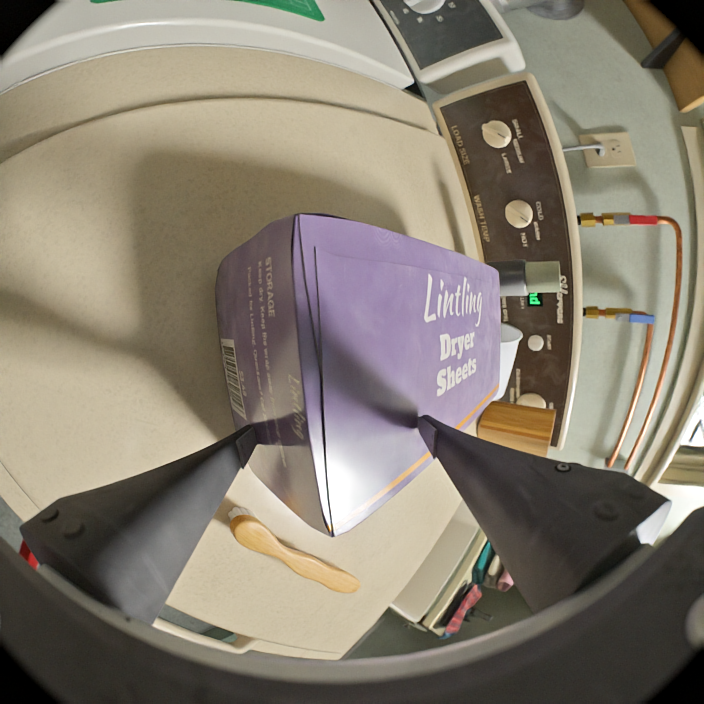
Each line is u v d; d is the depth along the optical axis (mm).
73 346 63
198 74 85
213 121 87
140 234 78
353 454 74
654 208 233
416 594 694
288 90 132
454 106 257
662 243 251
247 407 91
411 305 89
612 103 176
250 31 98
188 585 90
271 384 72
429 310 98
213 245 102
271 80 120
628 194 263
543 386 398
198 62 81
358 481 76
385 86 207
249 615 114
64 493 55
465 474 56
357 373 72
